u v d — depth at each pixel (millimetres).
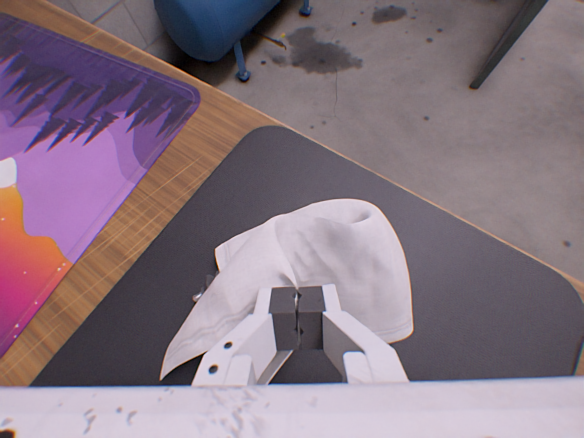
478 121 1221
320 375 136
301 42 1474
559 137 1166
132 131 200
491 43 1388
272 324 83
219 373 61
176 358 115
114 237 172
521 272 147
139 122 203
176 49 1381
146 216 175
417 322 142
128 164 190
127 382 140
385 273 115
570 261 980
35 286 162
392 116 1260
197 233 167
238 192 176
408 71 1353
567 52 1337
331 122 1269
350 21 1511
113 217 177
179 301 153
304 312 81
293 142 187
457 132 1207
